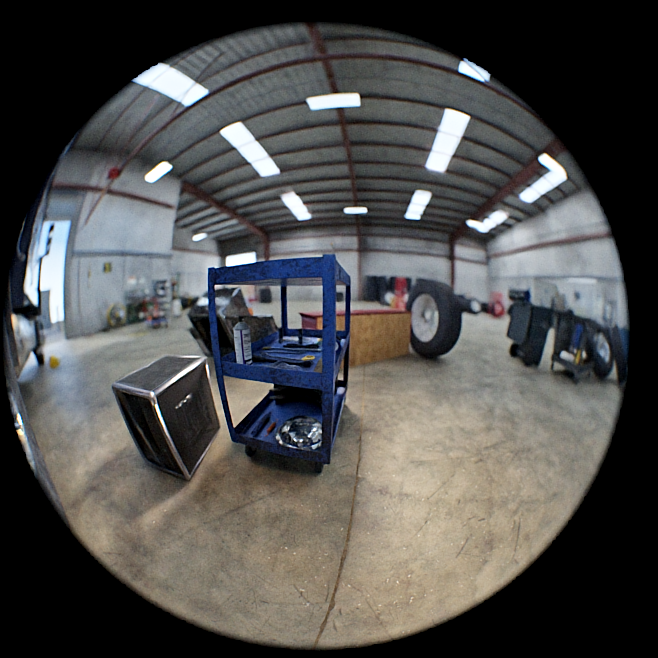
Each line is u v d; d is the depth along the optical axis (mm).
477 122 2191
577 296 3343
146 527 273
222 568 247
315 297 18999
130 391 498
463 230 11644
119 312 5328
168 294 8399
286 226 17329
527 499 252
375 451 892
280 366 728
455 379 1630
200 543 322
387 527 448
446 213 11115
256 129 4882
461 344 2906
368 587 208
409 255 16086
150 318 4858
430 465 722
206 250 17667
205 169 6995
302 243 18156
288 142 6057
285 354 981
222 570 238
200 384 855
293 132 5387
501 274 11779
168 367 753
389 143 5602
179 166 5952
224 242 20024
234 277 617
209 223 14436
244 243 19498
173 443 568
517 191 4801
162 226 7027
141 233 5898
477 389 1366
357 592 194
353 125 4793
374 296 16701
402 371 1939
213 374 1855
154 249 6942
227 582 194
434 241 15134
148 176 3741
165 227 7239
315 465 742
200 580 162
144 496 416
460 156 4792
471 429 898
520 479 384
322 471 780
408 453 839
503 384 1343
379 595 166
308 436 765
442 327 1908
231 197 10770
